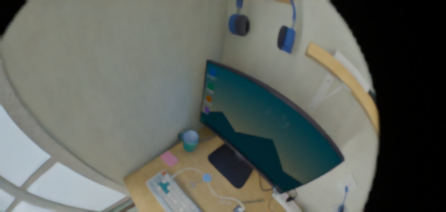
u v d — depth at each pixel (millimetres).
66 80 149
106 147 333
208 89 379
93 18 105
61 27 74
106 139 315
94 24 115
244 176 440
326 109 144
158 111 386
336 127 121
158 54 249
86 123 241
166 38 228
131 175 483
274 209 328
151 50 231
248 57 304
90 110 230
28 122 109
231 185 434
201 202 401
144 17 161
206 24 248
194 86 414
